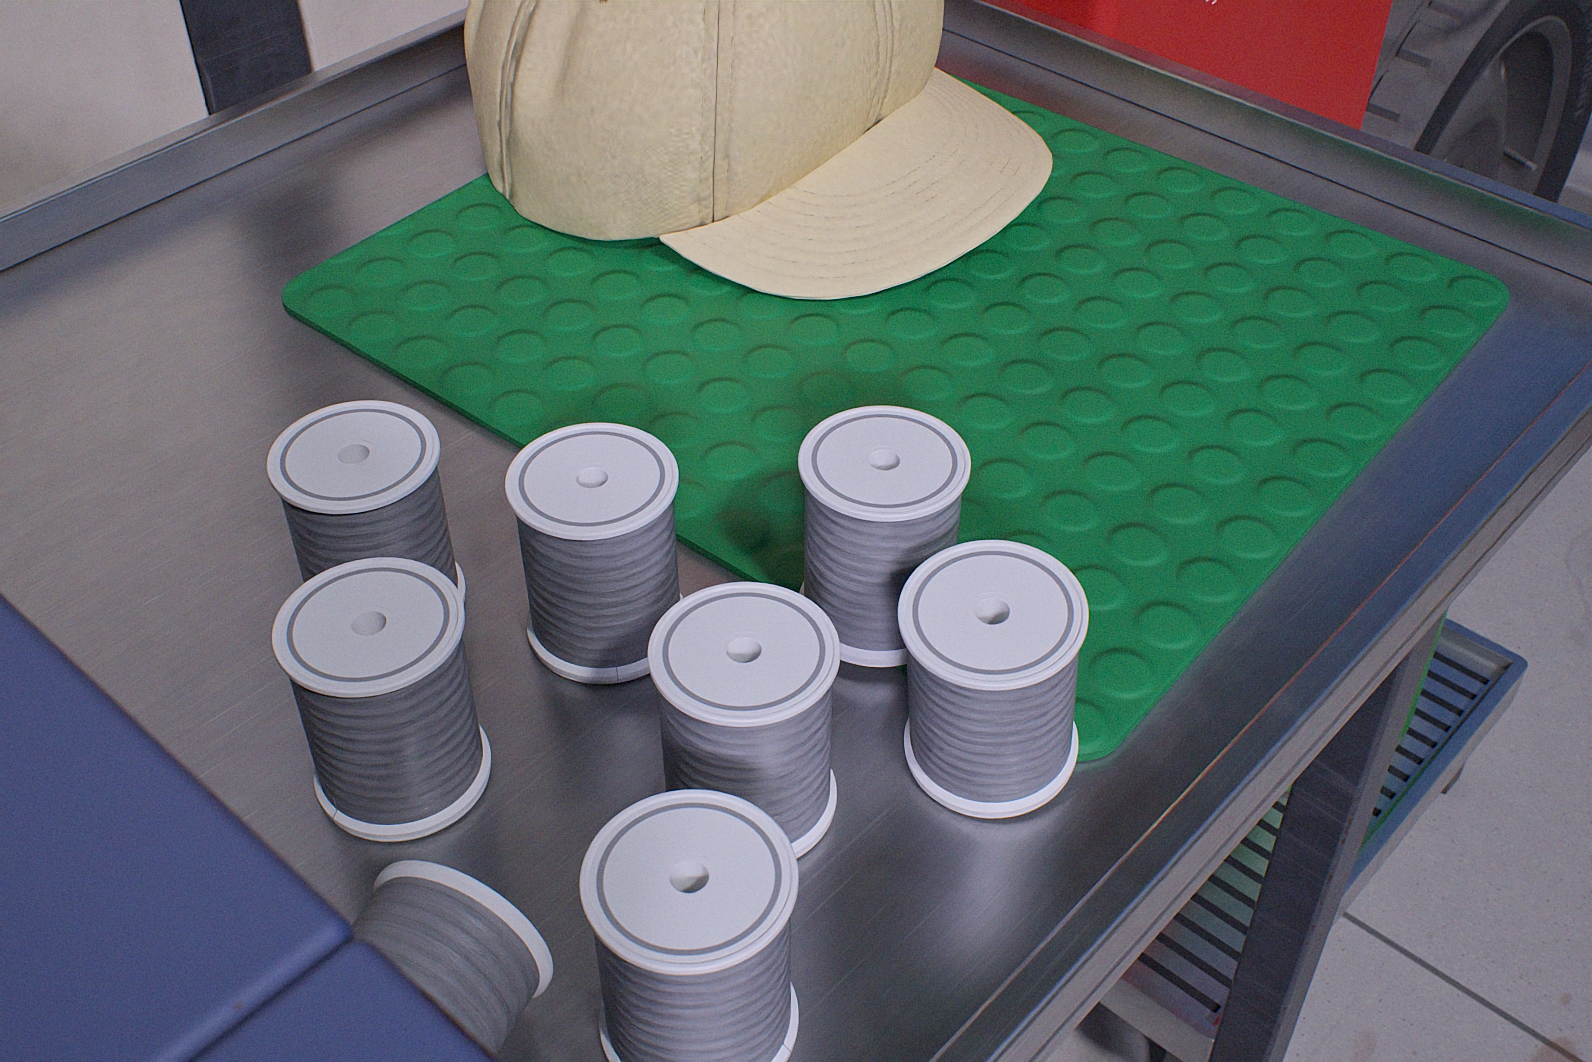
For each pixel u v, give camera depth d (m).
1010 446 0.596
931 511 0.478
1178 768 0.493
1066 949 0.422
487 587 0.549
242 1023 0.189
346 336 0.645
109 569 0.555
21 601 0.544
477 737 0.479
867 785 0.488
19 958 0.195
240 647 0.529
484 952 0.397
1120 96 0.787
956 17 0.831
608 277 0.674
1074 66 0.797
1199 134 0.765
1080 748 0.494
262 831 0.476
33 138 0.768
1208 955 1.265
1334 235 0.696
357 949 0.196
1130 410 0.611
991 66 0.813
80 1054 0.186
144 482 0.588
